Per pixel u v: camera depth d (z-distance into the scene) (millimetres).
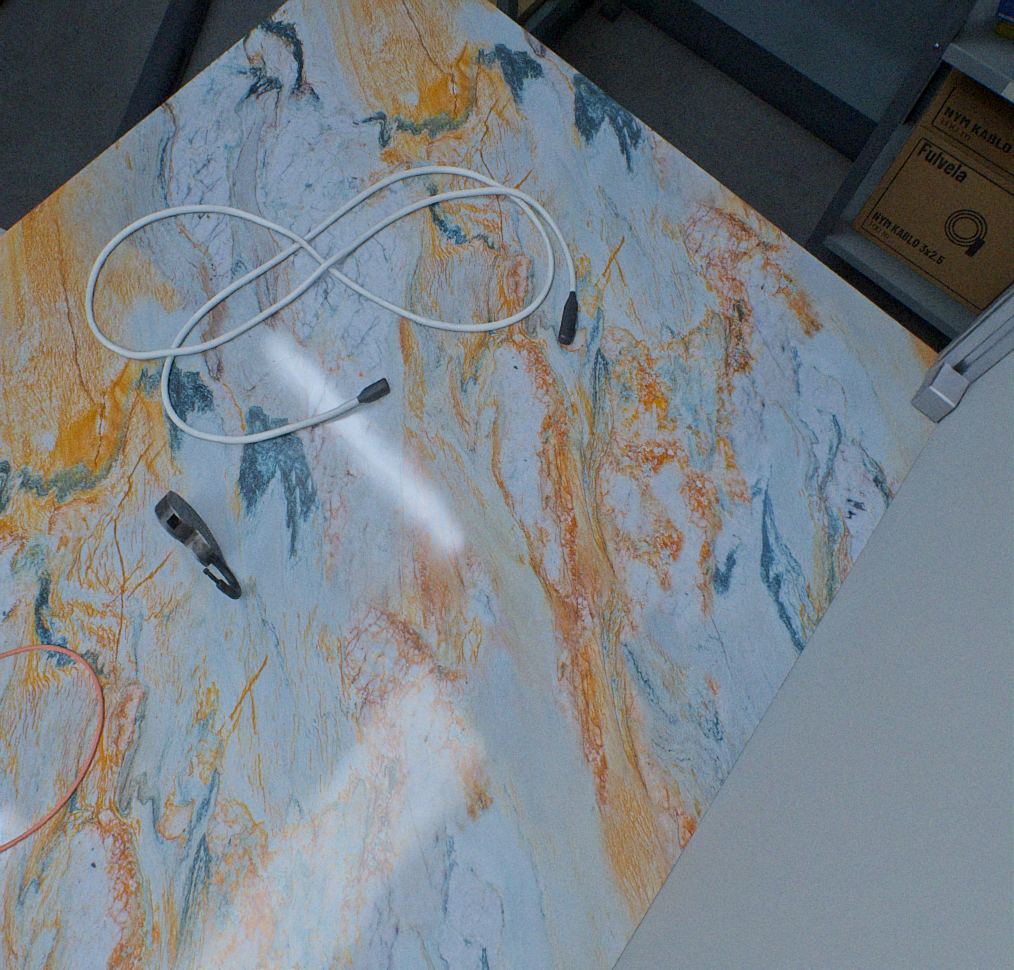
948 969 191
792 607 509
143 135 678
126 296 612
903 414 562
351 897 448
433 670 497
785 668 494
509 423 564
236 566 525
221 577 522
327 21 730
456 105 686
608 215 636
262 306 607
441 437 560
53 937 442
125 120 1667
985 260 1264
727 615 507
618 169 655
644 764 473
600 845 456
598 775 471
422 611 511
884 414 562
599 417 565
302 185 653
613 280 611
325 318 601
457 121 678
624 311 600
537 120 677
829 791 322
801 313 596
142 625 511
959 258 1297
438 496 543
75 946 440
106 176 660
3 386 582
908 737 289
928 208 1279
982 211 1213
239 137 675
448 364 584
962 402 533
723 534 529
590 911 443
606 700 488
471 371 581
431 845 457
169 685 495
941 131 1192
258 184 654
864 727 331
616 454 553
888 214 1344
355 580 520
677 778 470
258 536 533
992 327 501
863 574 482
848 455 550
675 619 507
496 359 585
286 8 737
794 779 366
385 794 469
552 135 670
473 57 708
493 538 530
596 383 575
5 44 1871
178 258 626
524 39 716
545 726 482
